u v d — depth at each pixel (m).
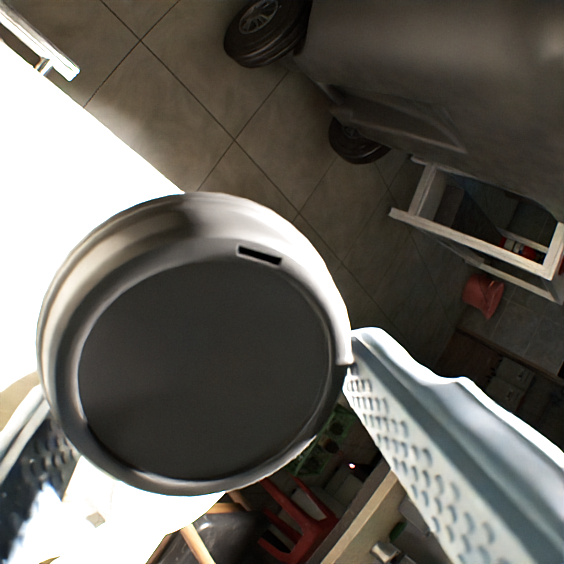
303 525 1.775
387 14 0.633
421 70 0.675
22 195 0.180
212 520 1.046
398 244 2.061
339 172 1.514
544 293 2.466
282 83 1.163
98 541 0.313
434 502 0.053
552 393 5.415
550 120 0.571
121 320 0.065
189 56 0.928
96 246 0.067
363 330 0.098
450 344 3.512
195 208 0.072
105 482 0.191
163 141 0.987
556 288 1.665
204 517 1.040
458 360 3.993
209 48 0.954
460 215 1.864
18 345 0.207
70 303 0.060
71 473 0.080
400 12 0.612
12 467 0.058
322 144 1.391
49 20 0.666
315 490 2.508
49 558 0.278
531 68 0.488
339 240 1.686
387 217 1.882
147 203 0.072
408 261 2.220
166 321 0.068
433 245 2.384
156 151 0.986
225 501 1.907
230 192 1.205
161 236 0.062
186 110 0.993
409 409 0.063
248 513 1.217
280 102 1.190
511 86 0.557
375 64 0.745
